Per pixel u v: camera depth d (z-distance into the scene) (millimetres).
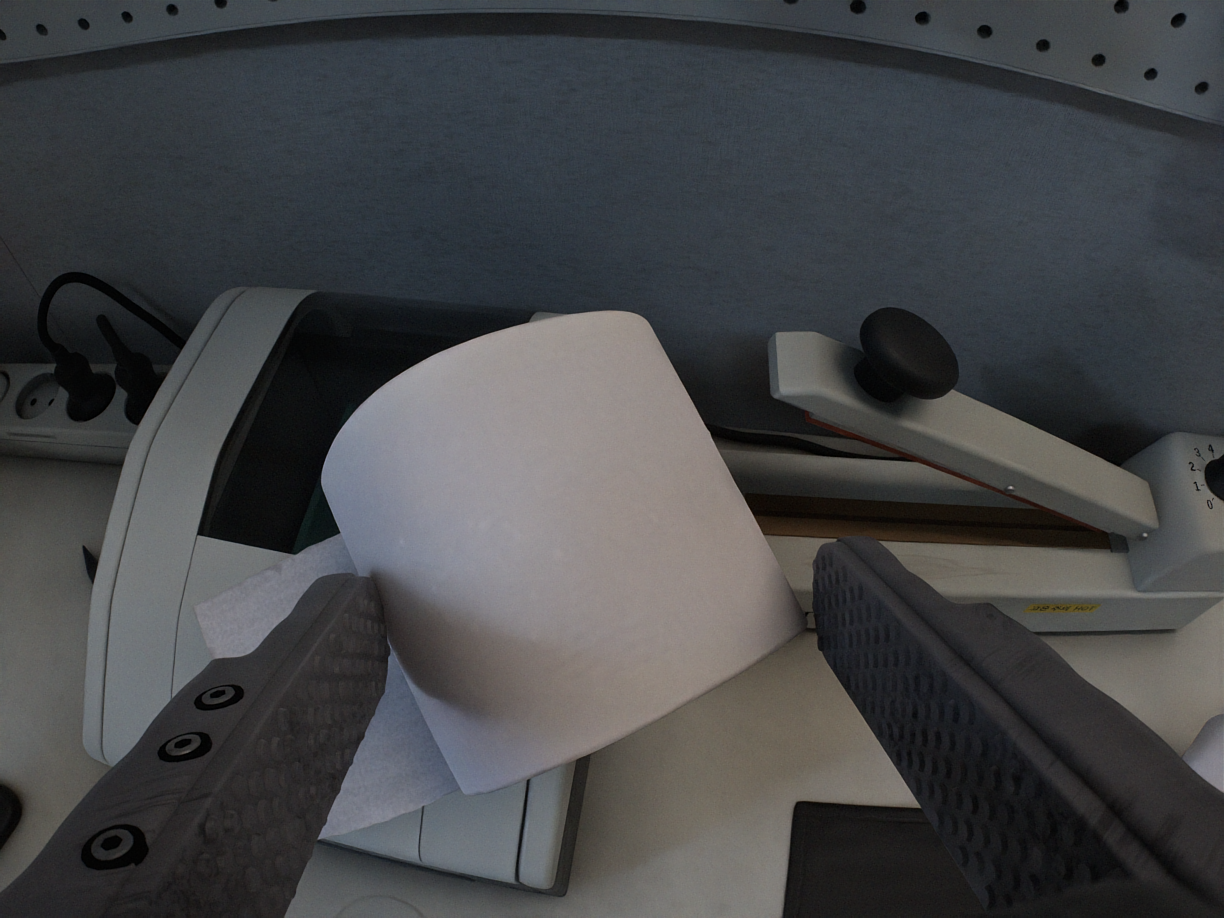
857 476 400
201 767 79
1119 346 409
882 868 347
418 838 245
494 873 244
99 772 363
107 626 261
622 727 128
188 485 274
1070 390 448
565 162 359
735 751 382
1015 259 371
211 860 70
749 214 374
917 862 347
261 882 82
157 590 262
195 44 306
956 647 98
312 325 375
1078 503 331
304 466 425
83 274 397
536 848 242
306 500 433
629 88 322
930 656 99
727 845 357
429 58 315
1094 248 354
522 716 131
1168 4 225
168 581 263
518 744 132
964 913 331
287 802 94
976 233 362
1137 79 253
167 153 362
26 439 448
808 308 423
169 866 63
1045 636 411
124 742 255
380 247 416
